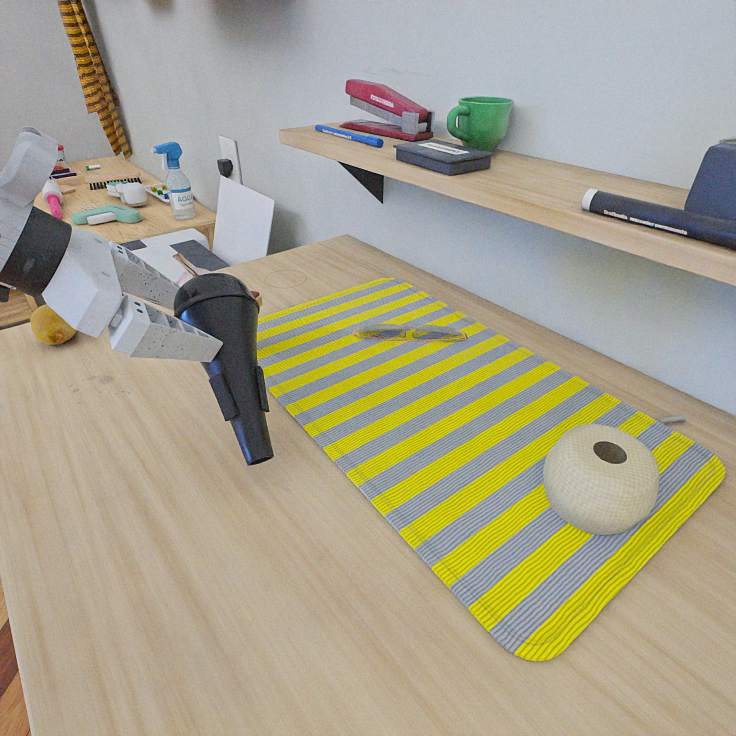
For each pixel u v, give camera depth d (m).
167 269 0.969
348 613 0.319
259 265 0.777
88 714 0.272
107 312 0.317
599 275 0.545
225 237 1.109
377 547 0.360
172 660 0.295
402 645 0.303
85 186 1.567
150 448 0.442
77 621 0.314
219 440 0.451
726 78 0.396
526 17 0.502
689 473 0.415
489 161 0.495
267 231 0.971
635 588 0.335
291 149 0.945
